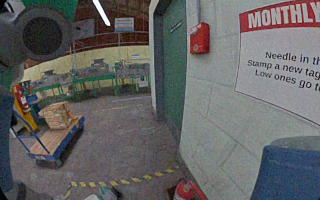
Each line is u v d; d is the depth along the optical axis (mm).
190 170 631
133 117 1893
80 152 875
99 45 3517
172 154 1023
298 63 65
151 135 1373
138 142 1219
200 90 455
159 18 1087
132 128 1532
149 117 1900
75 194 374
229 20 205
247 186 174
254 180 157
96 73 2795
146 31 4109
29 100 885
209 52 344
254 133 196
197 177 526
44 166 445
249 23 146
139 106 2440
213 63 339
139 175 744
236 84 251
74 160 729
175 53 955
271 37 107
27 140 600
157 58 1332
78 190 424
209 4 246
